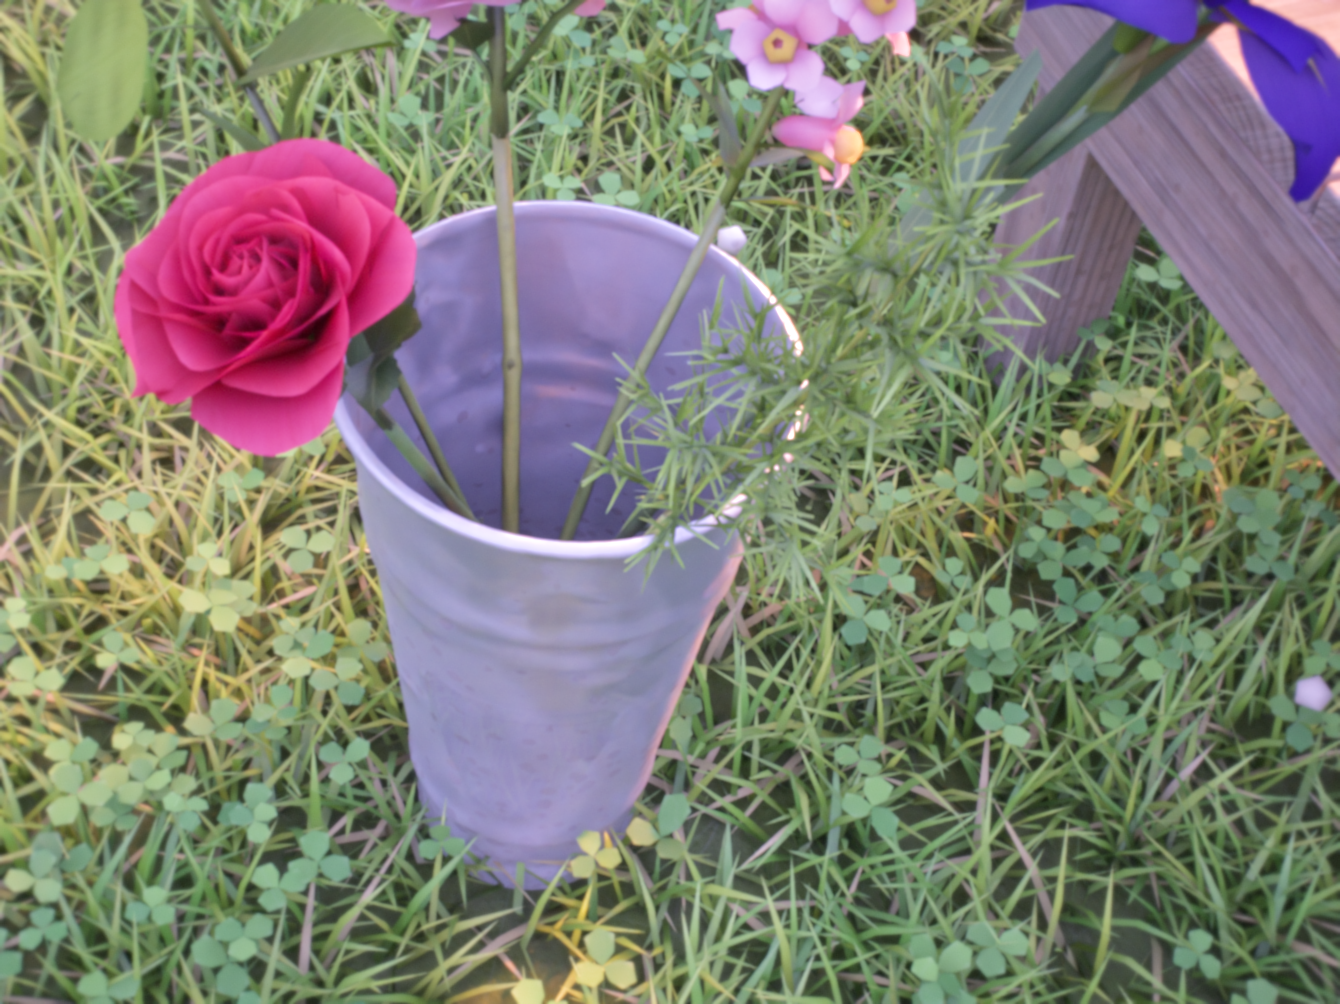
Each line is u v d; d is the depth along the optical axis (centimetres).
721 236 100.6
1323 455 79.6
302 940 81.4
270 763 86.3
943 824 89.6
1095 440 102.1
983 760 88.8
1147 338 109.2
